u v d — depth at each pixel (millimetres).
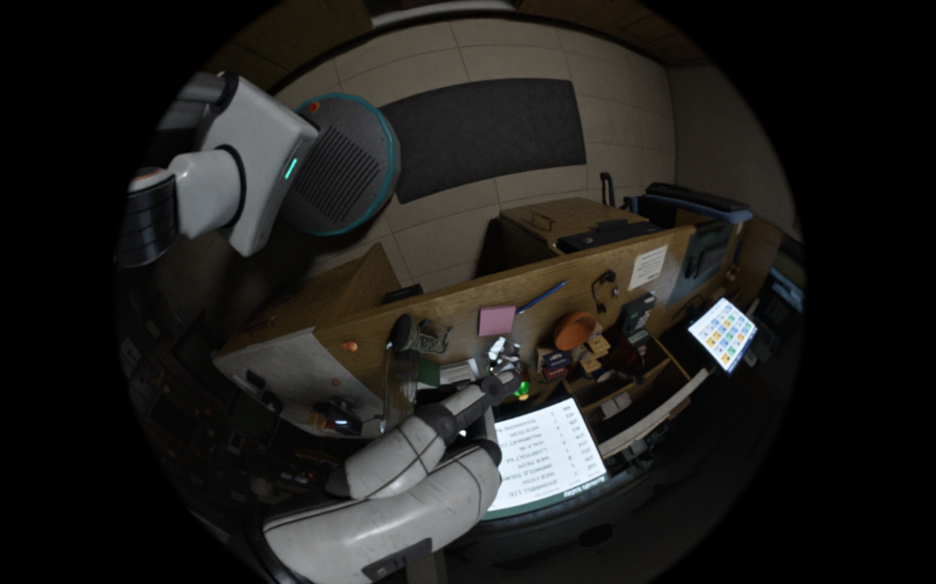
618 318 502
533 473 375
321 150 506
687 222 679
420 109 652
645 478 2554
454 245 1099
